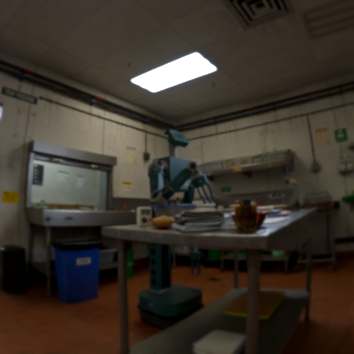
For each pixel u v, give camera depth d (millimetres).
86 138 3619
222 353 837
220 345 908
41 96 3165
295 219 1024
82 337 1405
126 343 943
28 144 2904
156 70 3471
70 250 2164
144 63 3289
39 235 2736
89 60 3176
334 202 3124
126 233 1019
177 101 4501
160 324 1596
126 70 3452
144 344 1019
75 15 2356
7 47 2750
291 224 924
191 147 5021
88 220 2710
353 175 3047
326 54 2931
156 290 1871
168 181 1981
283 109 4000
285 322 1103
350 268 2360
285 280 2511
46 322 1552
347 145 3200
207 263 3647
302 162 3608
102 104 3873
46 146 2922
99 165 3614
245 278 2841
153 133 4771
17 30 2472
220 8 2302
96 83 3796
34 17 2316
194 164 1685
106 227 1106
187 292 1849
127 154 4186
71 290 2063
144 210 1231
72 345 1271
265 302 1386
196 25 2565
